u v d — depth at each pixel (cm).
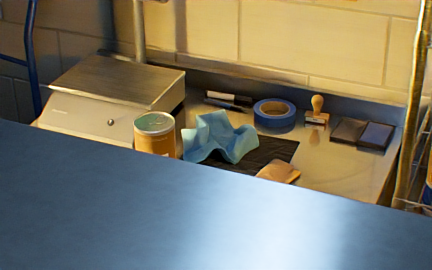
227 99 215.7
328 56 204.2
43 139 26.5
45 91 251.1
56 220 22.6
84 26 232.1
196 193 23.6
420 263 20.7
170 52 224.0
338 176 183.1
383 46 196.5
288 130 201.6
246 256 21.1
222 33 213.7
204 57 220.2
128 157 25.4
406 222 22.3
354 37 198.6
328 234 21.8
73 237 21.9
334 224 22.2
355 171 184.8
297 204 23.1
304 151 192.8
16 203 23.3
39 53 244.5
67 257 21.1
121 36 228.2
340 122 204.2
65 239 21.8
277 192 23.6
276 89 212.3
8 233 22.1
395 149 193.0
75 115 197.3
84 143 26.2
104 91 199.2
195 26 216.2
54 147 26.0
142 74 207.3
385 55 197.8
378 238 21.7
